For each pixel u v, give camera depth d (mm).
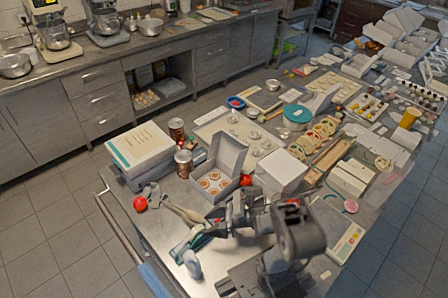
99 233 1819
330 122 1272
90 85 1998
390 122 1480
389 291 1610
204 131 1333
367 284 1641
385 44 2090
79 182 2136
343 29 4438
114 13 1944
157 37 2218
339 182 1106
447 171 2431
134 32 2291
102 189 2099
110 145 1011
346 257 849
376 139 1358
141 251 1745
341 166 1136
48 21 1707
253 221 746
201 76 2843
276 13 3170
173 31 2335
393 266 1733
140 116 2570
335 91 1409
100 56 1918
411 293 1601
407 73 1978
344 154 1241
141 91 2849
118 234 936
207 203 1025
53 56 1795
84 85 1963
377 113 1536
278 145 1284
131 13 2442
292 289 759
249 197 785
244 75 3584
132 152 991
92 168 2255
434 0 3757
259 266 678
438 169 2446
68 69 1782
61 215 1900
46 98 1806
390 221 2000
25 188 2057
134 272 1638
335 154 1238
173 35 2263
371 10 3953
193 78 2829
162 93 2804
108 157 2361
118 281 1590
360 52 2217
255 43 3216
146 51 2190
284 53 3871
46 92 1783
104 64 1986
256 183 1064
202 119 1404
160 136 1065
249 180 1067
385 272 1701
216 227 783
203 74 2848
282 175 965
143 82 2886
